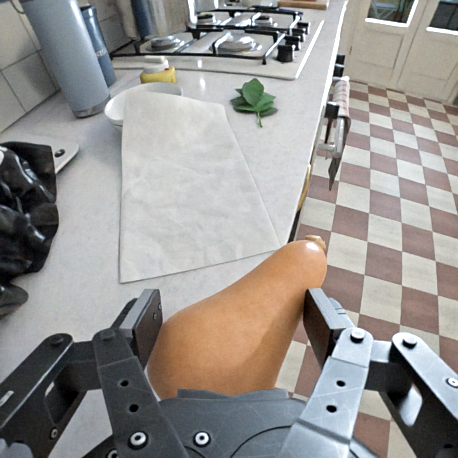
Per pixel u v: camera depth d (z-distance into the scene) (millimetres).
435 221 1344
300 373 965
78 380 82
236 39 583
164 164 343
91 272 254
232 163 334
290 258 139
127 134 326
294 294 130
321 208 1452
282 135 368
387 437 786
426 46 1959
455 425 50
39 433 61
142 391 59
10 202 252
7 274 224
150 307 115
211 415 59
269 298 126
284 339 123
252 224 276
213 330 115
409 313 1057
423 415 61
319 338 105
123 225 285
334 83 2404
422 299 1087
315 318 112
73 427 170
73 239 281
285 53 507
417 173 1587
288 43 557
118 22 653
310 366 977
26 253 249
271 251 257
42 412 63
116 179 335
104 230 286
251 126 385
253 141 362
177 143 361
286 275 133
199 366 104
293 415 58
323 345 99
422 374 65
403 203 1438
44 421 63
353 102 2162
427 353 73
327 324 97
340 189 1529
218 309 125
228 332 114
